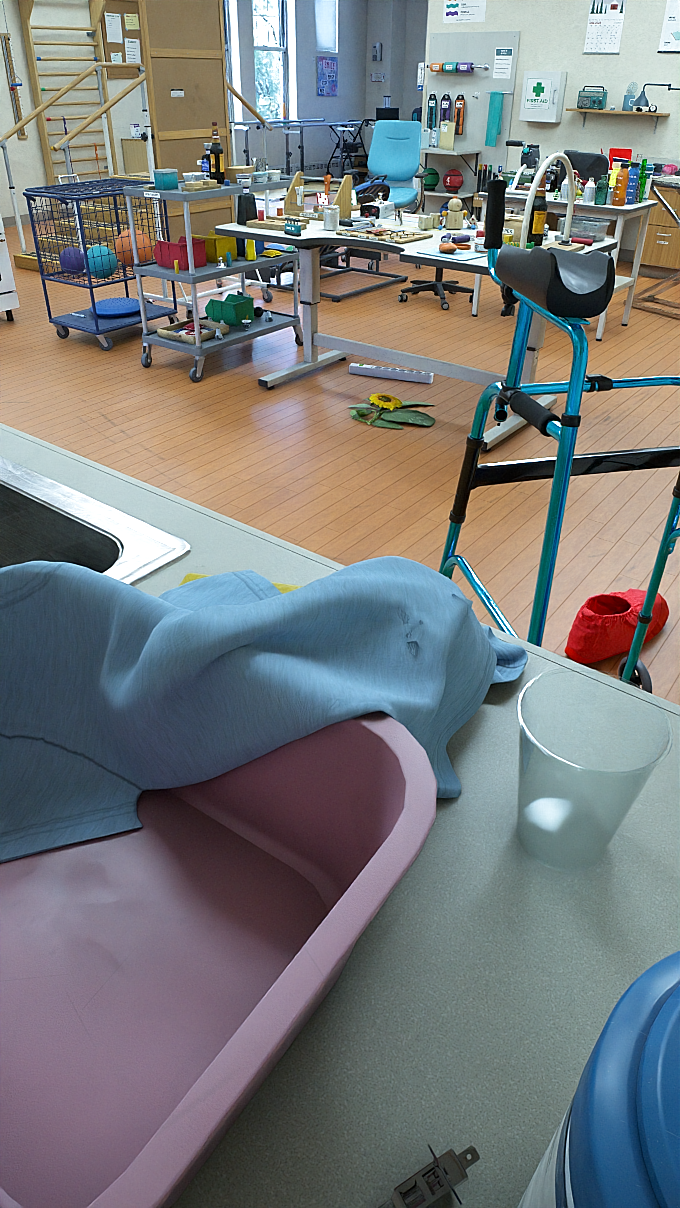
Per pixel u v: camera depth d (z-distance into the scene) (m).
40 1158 0.304
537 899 0.413
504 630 1.188
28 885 0.414
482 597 1.264
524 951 0.387
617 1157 0.151
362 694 0.379
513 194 4.424
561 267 1.025
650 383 1.291
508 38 6.252
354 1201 0.296
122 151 8.779
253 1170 0.305
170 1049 0.343
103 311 4.316
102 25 7.980
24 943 0.385
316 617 0.424
